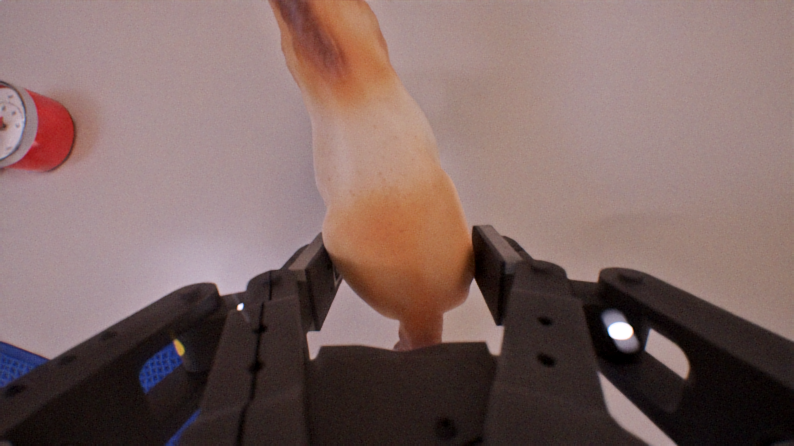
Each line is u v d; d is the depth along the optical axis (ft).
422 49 0.712
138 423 0.182
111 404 0.168
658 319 0.183
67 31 0.771
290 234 0.720
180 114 0.746
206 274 0.731
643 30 0.682
